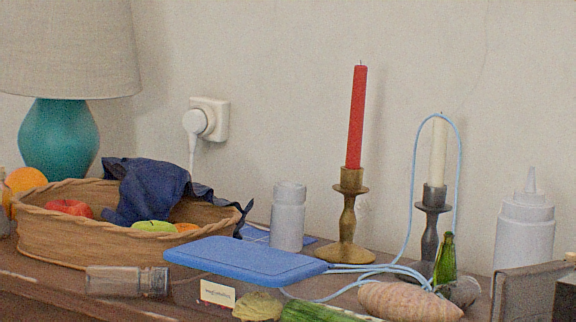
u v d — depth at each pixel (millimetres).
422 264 2247
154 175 2248
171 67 2557
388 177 2373
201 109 2485
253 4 2457
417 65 2321
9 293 2168
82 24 2351
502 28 2241
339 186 2305
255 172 2499
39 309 2143
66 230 2162
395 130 2356
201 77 2528
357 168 2293
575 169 2213
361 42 2365
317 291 2156
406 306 1994
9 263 2174
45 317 2139
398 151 2358
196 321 1996
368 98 2372
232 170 2522
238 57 2485
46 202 2307
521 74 2236
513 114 2251
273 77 2456
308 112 2432
